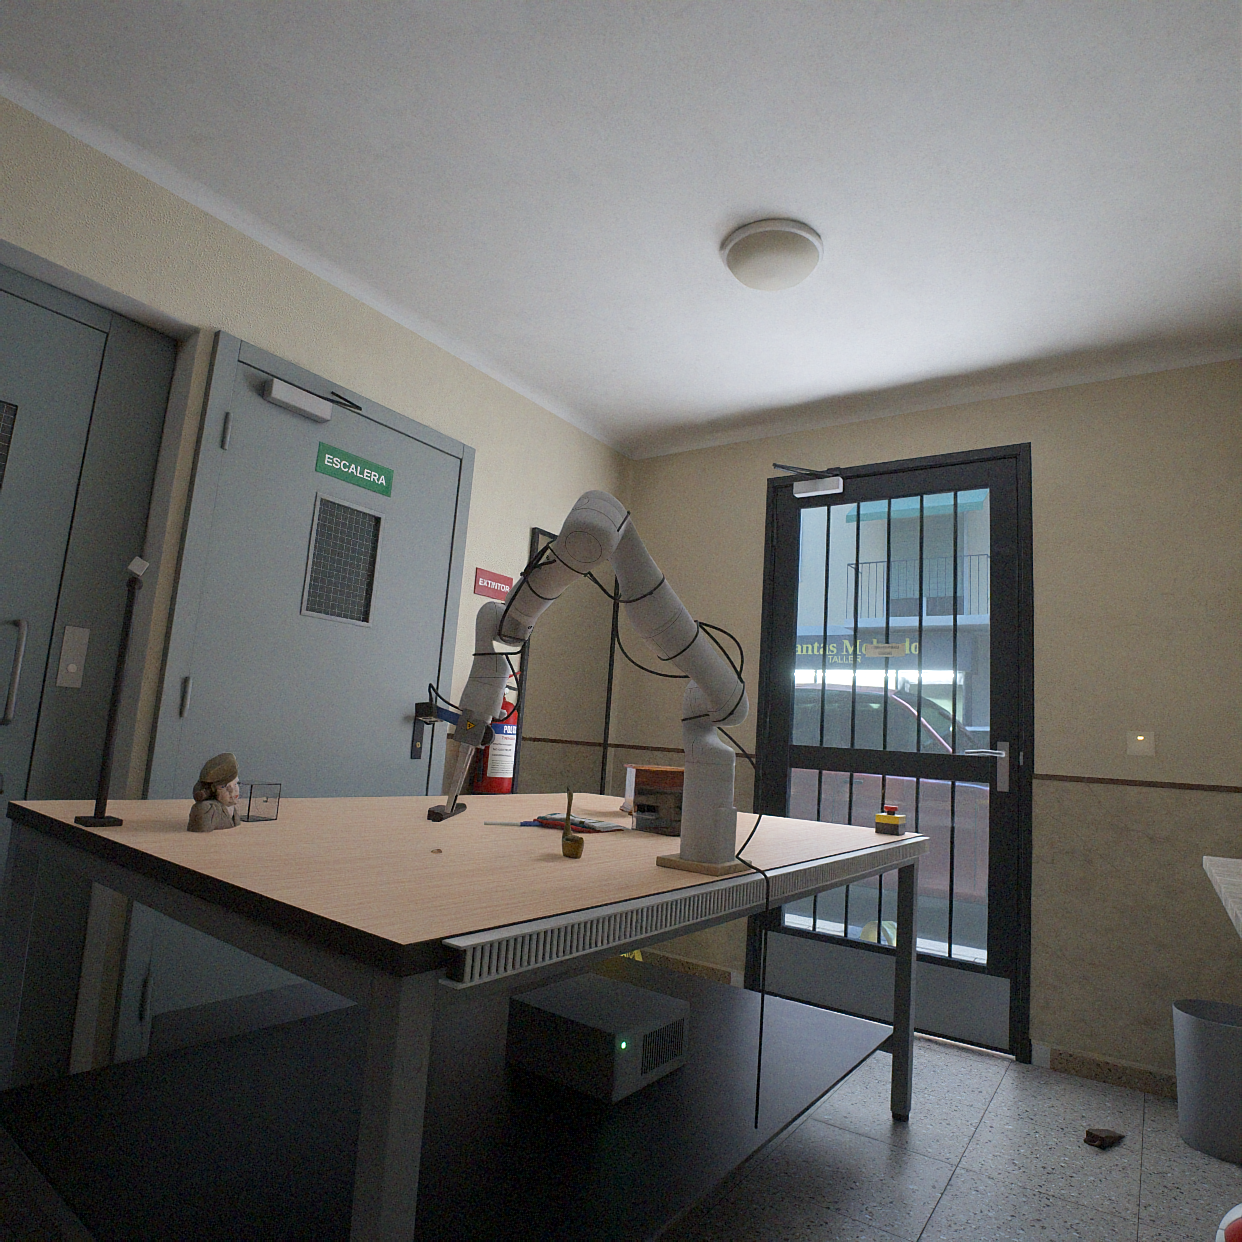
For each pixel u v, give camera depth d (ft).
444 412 9.688
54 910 6.394
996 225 6.907
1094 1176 6.149
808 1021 7.371
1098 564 8.951
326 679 8.124
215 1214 3.815
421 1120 2.610
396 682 8.875
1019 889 8.881
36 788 6.324
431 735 9.280
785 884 4.689
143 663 6.738
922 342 9.019
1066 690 8.939
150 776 6.621
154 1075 5.244
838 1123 6.914
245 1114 4.846
